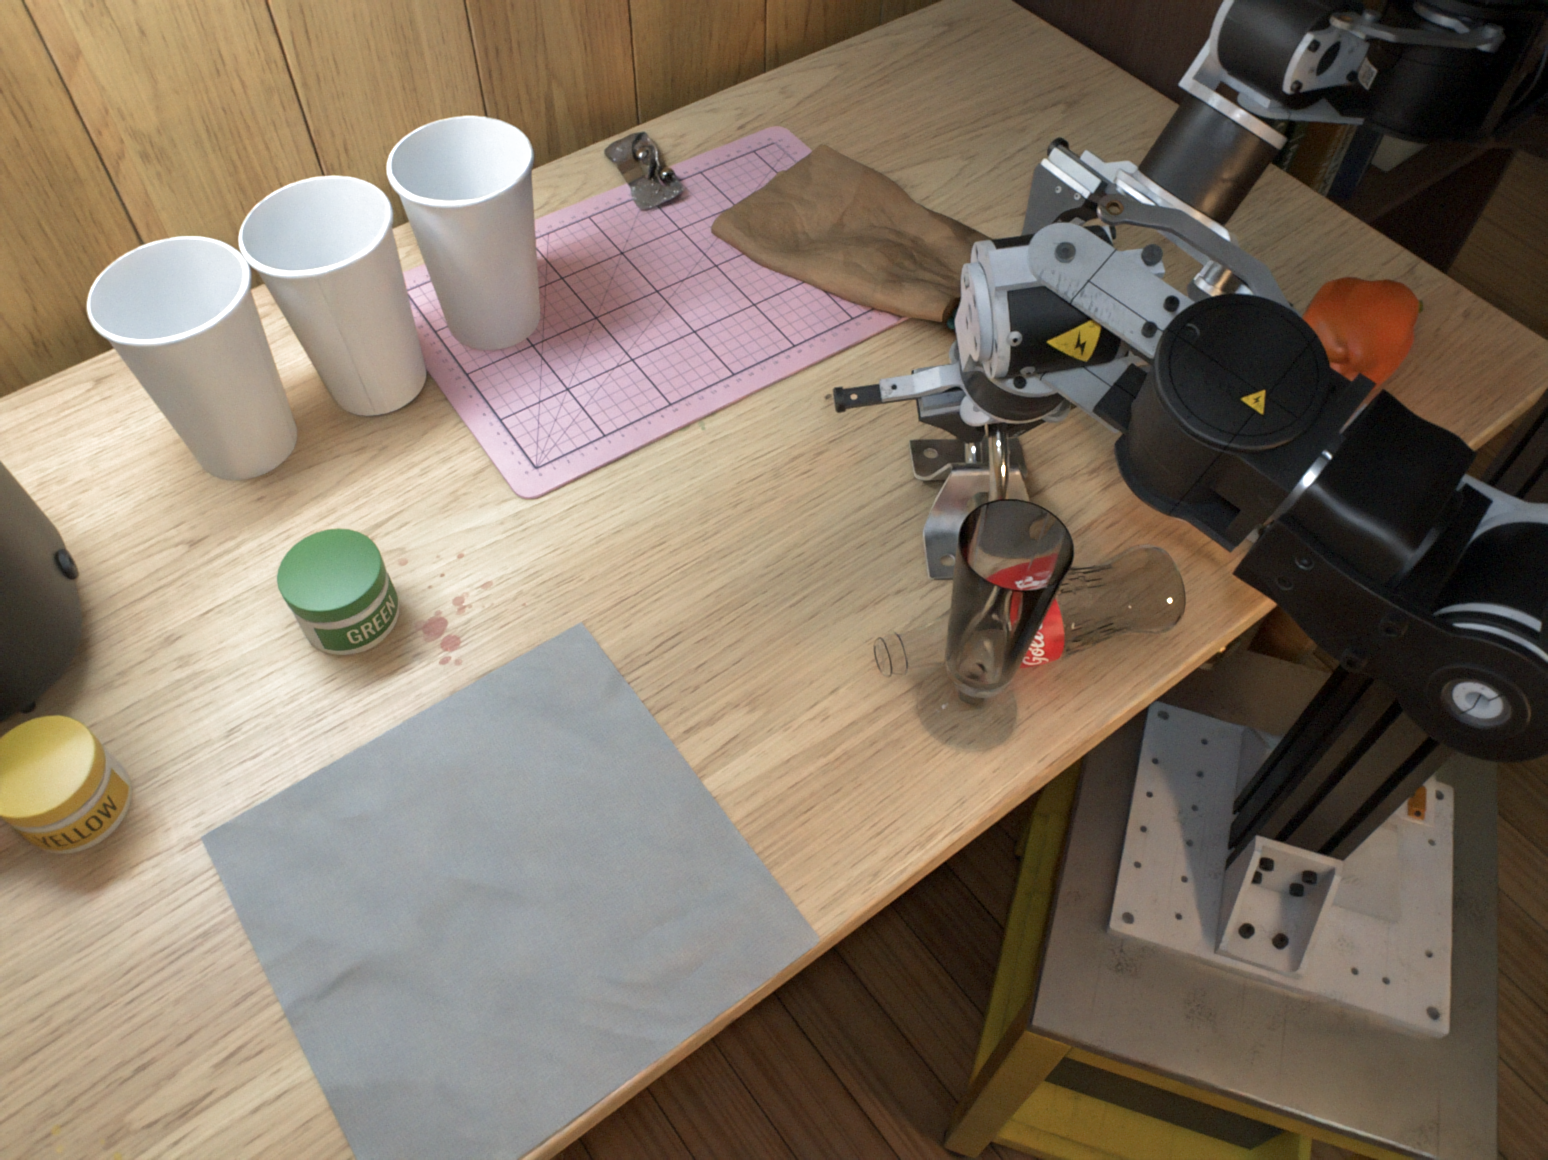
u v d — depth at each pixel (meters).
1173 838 0.901
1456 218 1.691
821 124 0.986
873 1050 1.272
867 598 0.712
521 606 0.706
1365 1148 0.814
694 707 0.668
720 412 0.797
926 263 0.871
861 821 0.630
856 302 0.849
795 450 0.779
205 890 0.603
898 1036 1.281
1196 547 0.737
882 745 0.656
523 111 0.943
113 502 0.747
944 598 0.713
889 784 0.642
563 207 0.920
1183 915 0.867
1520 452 0.576
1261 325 0.442
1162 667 0.687
